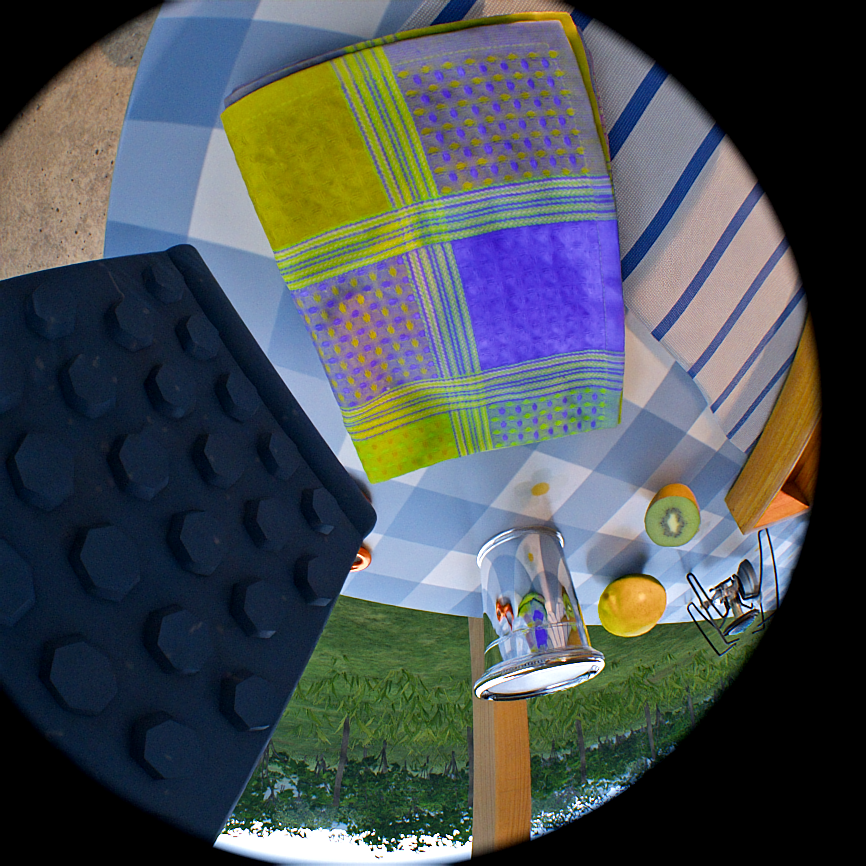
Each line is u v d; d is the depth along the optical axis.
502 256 0.172
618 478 0.270
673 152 0.130
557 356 0.201
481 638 0.805
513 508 0.294
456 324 0.194
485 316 0.189
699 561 0.353
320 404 0.247
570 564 0.342
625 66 0.108
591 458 0.259
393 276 0.184
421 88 0.125
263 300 0.208
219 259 0.195
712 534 0.319
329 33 0.121
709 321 0.184
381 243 0.172
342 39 0.123
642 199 0.151
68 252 0.904
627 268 0.176
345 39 0.123
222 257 0.194
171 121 0.147
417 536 0.320
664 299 0.182
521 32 0.096
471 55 0.109
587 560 0.339
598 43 0.104
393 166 0.149
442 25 0.100
